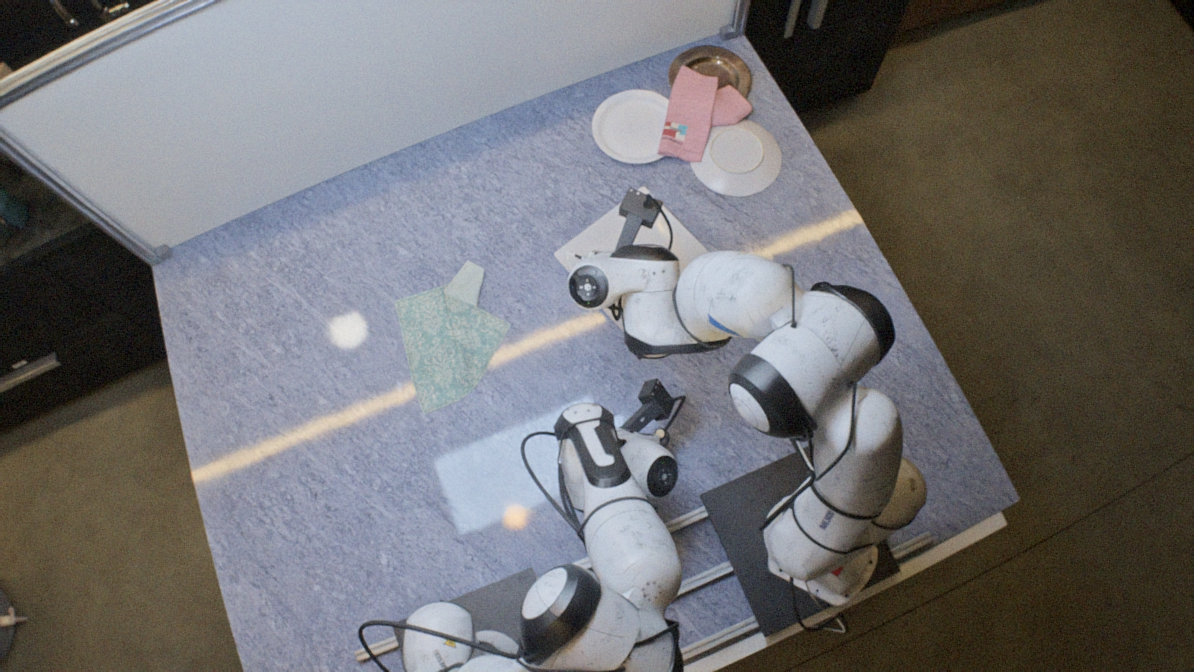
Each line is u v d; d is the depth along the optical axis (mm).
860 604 2087
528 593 813
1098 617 2029
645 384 1377
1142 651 1984
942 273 2417
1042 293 2380
